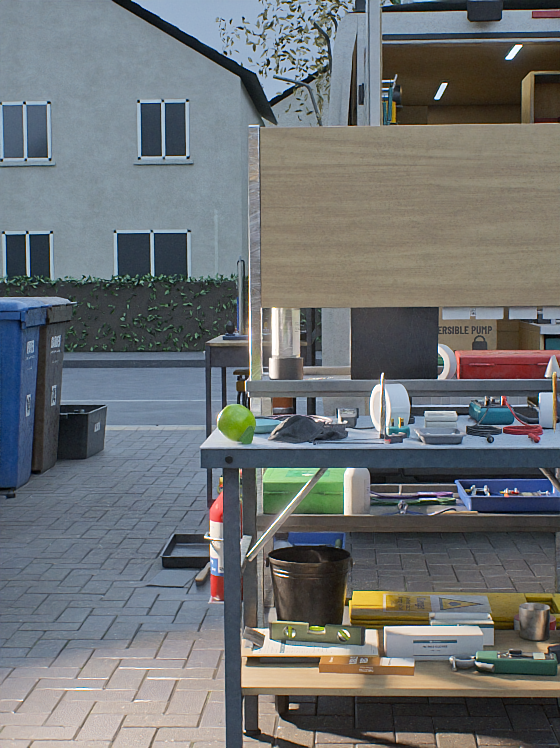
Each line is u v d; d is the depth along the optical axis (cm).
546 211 328.8
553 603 371.5
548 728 330.4
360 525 335.4
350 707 347.9
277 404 573.5
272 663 295.3
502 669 285.7
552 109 619.5
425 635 296.0
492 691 276.1
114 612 449.2
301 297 333.4
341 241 331.9
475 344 614.3
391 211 330.7
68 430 828.4
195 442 912.7
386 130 329.3
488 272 330.6
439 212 330.1
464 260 330.7
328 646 301.3
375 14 455.3
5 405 699.6
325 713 343.1
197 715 342.4
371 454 267.1
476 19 533.7
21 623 435.9
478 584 485.7
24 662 391.2
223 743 321.5
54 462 799.1
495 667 285.9
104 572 510.5
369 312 336.6
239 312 607.1
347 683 280.3
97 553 545.9
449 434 268.2
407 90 750.4
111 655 397.7
